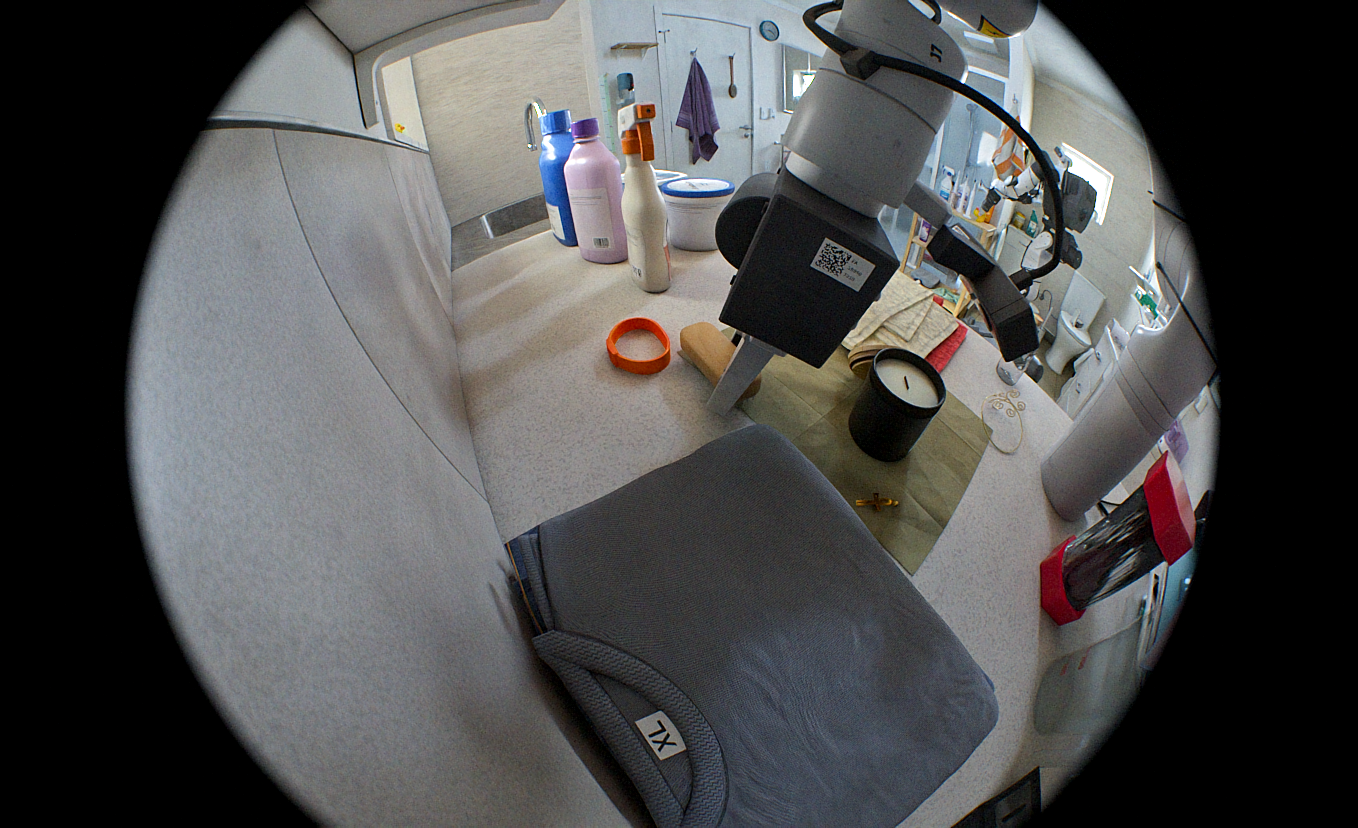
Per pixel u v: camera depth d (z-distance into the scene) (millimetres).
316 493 59
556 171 464
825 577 147
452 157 762
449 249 680
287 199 53
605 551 164
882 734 84
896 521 215
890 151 101
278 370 53
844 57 74
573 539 167
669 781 88
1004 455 234
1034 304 1777
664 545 165
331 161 90
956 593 167
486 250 655
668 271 420
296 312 67
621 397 317
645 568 159
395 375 160
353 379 106
